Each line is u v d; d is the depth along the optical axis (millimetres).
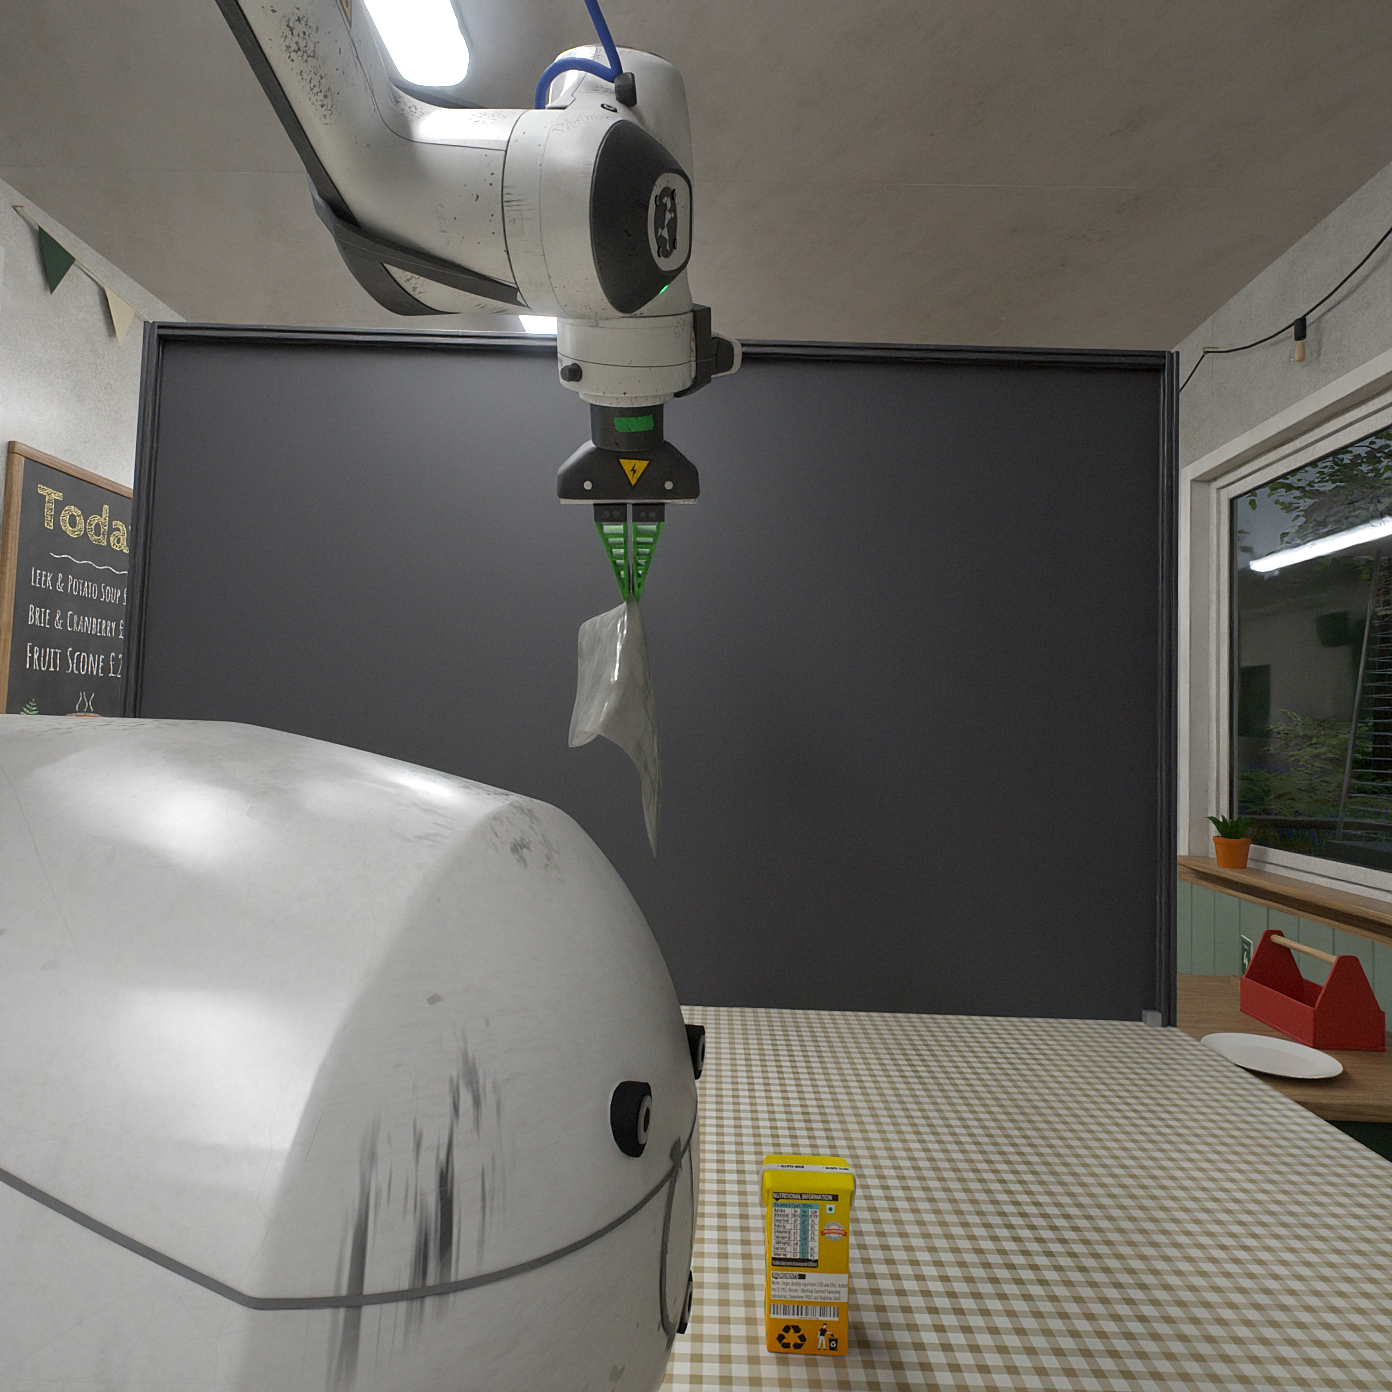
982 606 1265
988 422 1279
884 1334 569
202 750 98
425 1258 67
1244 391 2253
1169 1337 576
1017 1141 850
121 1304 60
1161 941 1223
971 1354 553
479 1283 69
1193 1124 903
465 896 84
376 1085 69
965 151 1780
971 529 1271
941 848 1247
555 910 92
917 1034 1149
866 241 2112
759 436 1279
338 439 1282
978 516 1272
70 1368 58
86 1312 59
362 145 405
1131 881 1243
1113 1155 828
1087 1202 742
